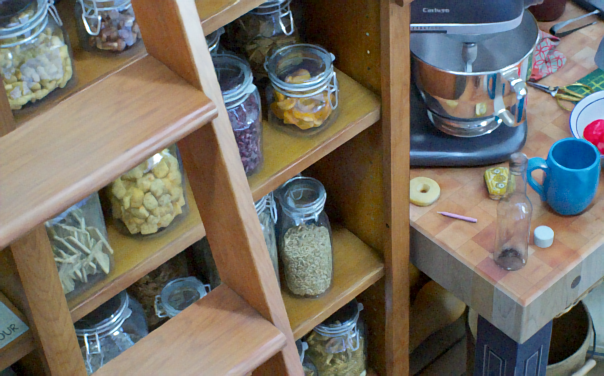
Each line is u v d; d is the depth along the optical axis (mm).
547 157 2017
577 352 2378
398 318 2149
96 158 1080
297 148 1775
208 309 1304
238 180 1196
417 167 2160
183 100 1128
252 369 1259
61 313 1539
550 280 1967
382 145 1875
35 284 1481
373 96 1845
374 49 1796
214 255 1311
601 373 2708
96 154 1084
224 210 1232
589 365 2408
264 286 1262
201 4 1507
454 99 2047
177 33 1112
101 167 1072
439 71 2018
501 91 2041
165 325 1292
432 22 1989
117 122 1111
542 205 2081
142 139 1094
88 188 1064
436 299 2756
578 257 1998
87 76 1422
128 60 1440
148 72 1158
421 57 2200
